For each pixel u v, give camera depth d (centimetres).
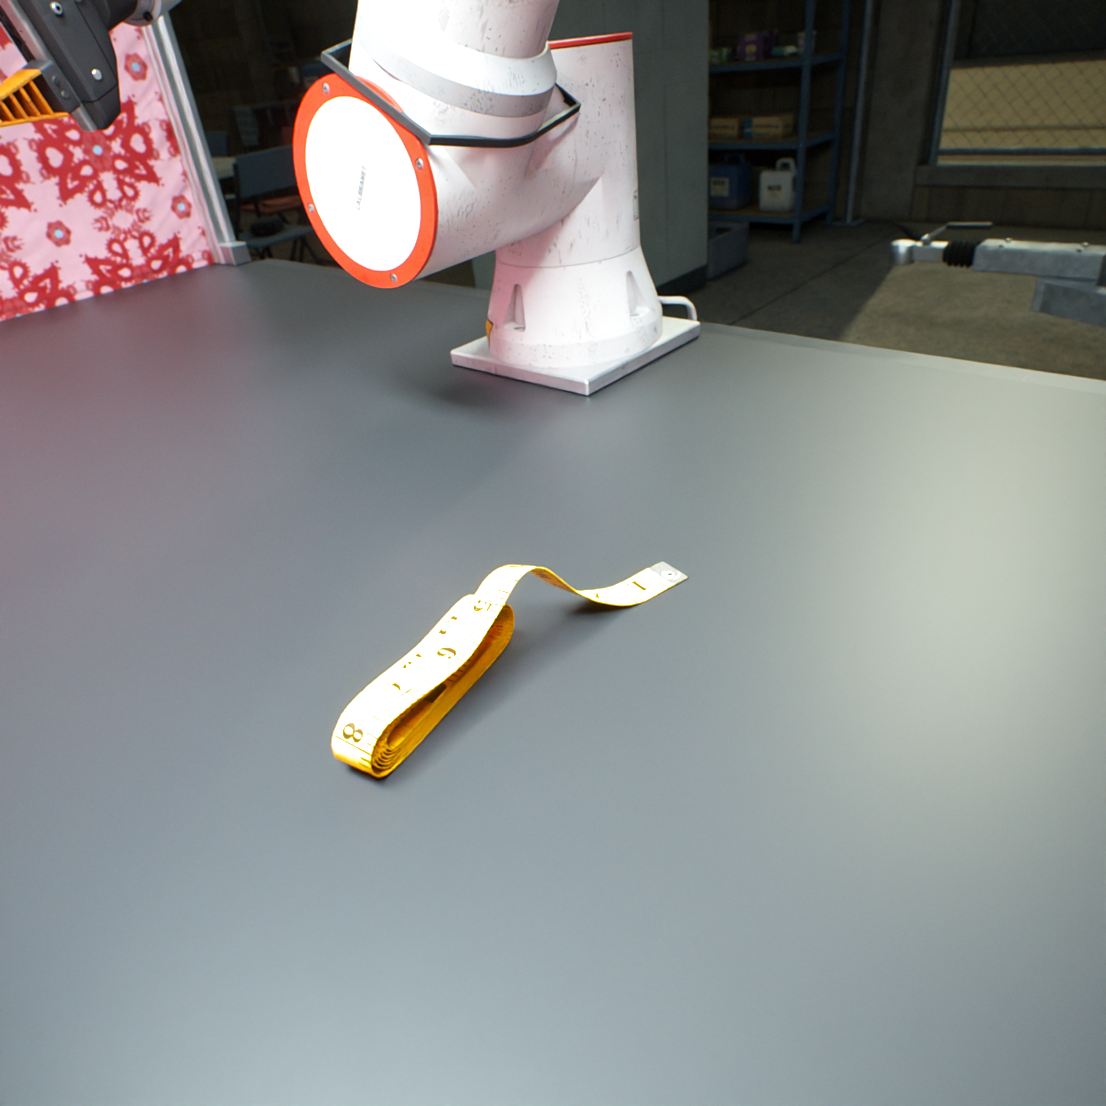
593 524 44.7
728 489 46.5
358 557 44.3
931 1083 20.2
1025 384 54.6
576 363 62.3
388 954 24.6
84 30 51.0
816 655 33.9
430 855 27.4
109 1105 21.7
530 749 31.1
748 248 458.7
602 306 61.1
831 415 53.5
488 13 40.7
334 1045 22.5
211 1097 21.6
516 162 47.6
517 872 26.5
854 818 27.0
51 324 96.1
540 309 61.4
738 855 26.3
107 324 93.4
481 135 44.5
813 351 63.7
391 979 23.9
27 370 80.9
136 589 43.8
